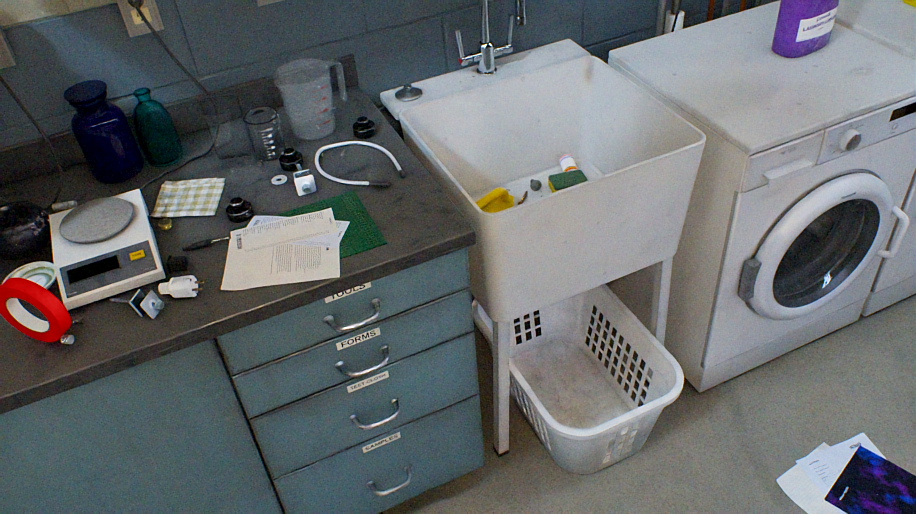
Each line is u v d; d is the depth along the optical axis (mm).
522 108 2045
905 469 2018
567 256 1740
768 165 1746
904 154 1969
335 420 1645
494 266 1662
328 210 1533
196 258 1456
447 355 1680
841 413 2163
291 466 1669
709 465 2068
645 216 1774
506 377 1941
